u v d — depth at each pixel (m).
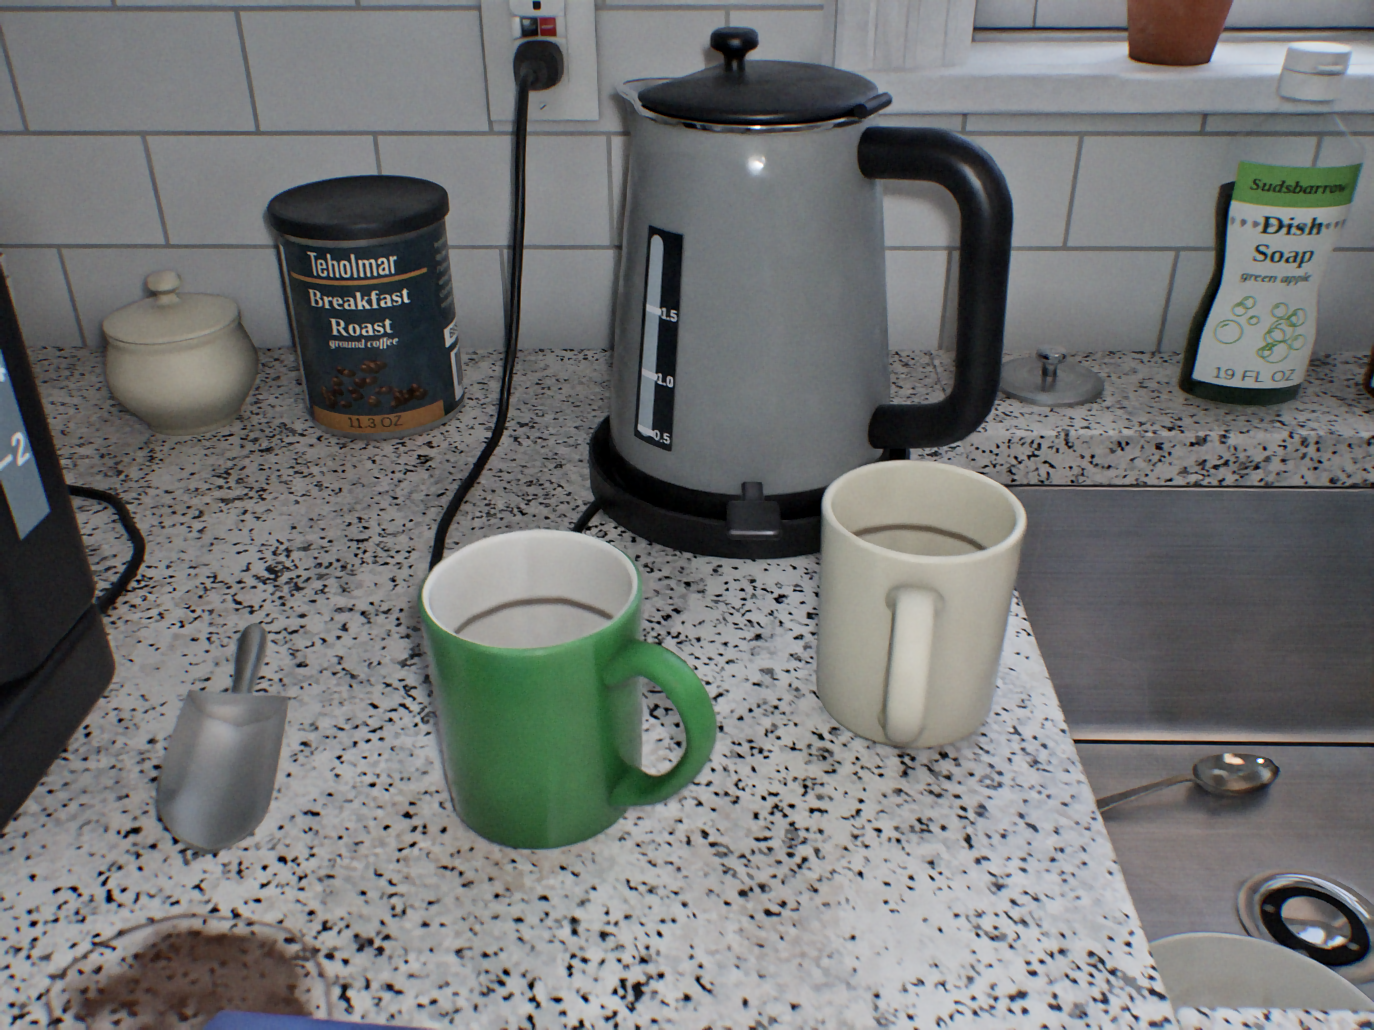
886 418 0.634
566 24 0.759
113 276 0.854
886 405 0.641
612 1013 0.400
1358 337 0.856
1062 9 0.848
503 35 0.763
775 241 0.572
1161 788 0.815
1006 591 0.481
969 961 0.417
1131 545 0.797
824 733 0.517
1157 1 0.753
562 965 0.416
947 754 0.506
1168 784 0.816
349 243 0.688
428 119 0.795
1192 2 0.745
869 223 0.597
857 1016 0.398
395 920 0.433
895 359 0.855
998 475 0.773
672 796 0.445
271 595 0.608
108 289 0.859
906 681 0.442
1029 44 0.838
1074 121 0.787
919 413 0.625
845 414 0.622
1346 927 0.729
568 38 0.763
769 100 0.557
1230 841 0.792
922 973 0.413
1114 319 0.853
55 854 0.461
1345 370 0.835
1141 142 0.792
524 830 0.452
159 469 0.721
